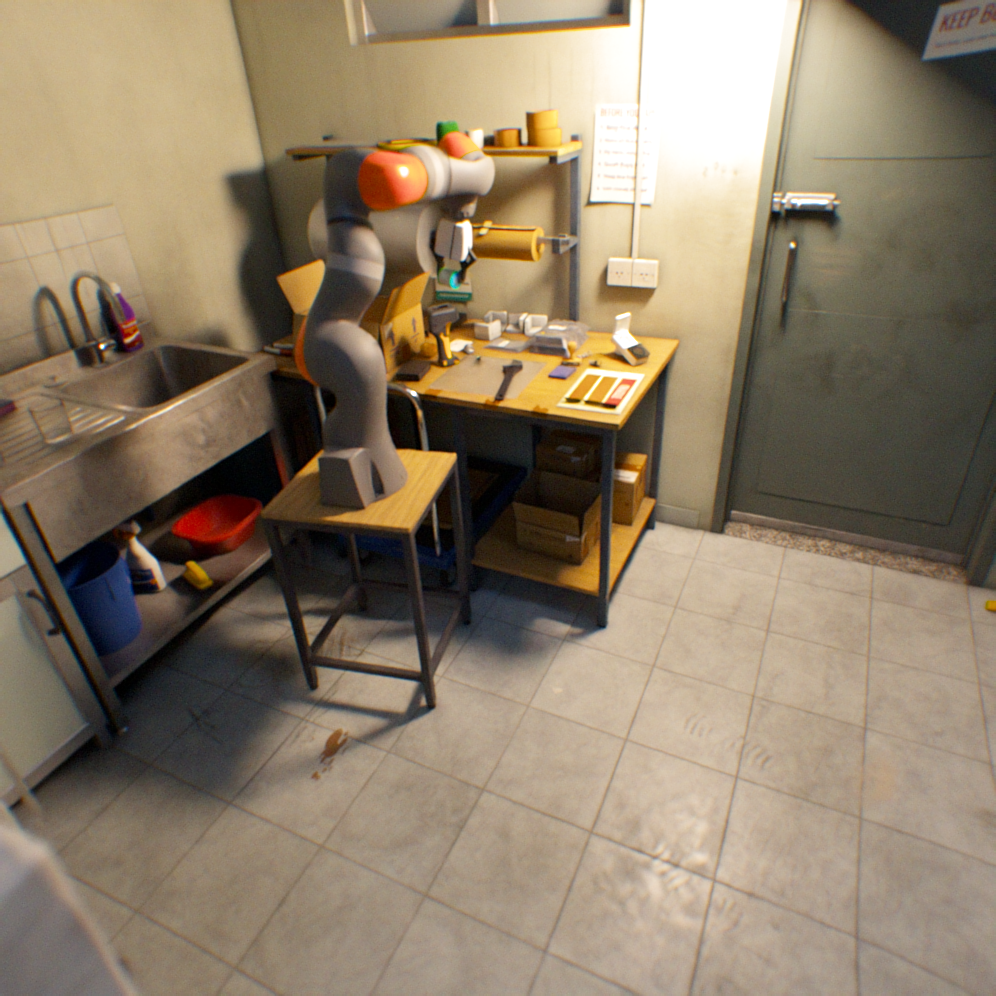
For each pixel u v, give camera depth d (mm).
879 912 1554
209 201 2618
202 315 2688
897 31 1899
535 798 1825
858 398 2403
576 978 1466
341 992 1463
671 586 2517
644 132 2175
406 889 1640
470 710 2077
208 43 2489
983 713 1993
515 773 1890
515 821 1773
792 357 2427
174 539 2560
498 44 2227
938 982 1454
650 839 1718
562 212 2408
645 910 1576
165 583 2323
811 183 2148
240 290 2834
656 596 2474
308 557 2680
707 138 2112
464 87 2339
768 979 1451
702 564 2618
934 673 2125
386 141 2391
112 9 2190
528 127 2133
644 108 2135
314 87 2564
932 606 2375
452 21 2344
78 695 1877
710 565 2612
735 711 2036
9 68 1982
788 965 1472
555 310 2597
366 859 1706
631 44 2073
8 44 1978
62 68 2087
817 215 2184
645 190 2256
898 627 2298
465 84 2332
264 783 1900
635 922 1555
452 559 2472
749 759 1898
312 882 1663
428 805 1821
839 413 2455
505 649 2282
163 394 2448
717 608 2410
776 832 1719
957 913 1555
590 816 1776
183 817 1822
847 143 2057
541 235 2322
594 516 2417
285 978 1490
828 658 2196
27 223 2053
